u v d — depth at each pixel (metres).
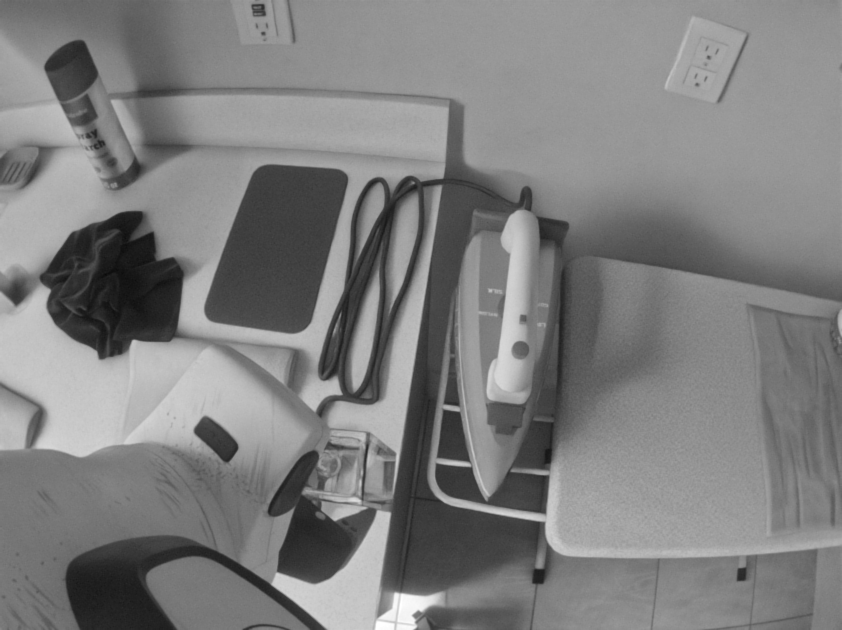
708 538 0.532
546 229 0.619
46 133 0.735
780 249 0.796
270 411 0.216
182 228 0.687
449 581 1.322
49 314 0.610
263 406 0.217
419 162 0.741
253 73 0.651
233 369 0.224
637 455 0.578
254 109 0.685
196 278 0.653
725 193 0.718
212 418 0.217
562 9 0.522
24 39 0.571
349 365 0.608
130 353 0.581
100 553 0.124
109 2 0.536
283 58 0.627
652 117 0.631
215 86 0.673
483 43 0.581
